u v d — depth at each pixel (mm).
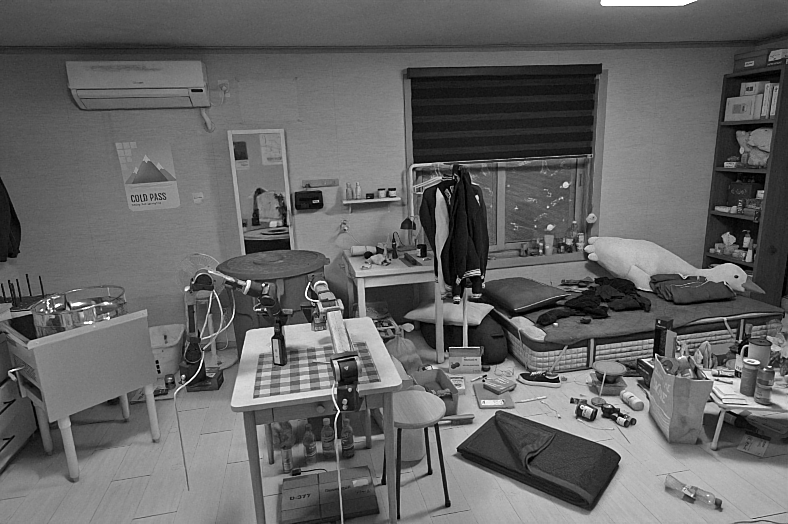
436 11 2881
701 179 4665
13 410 2659
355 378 1699
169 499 2383
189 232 3881
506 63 4071
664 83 4380
